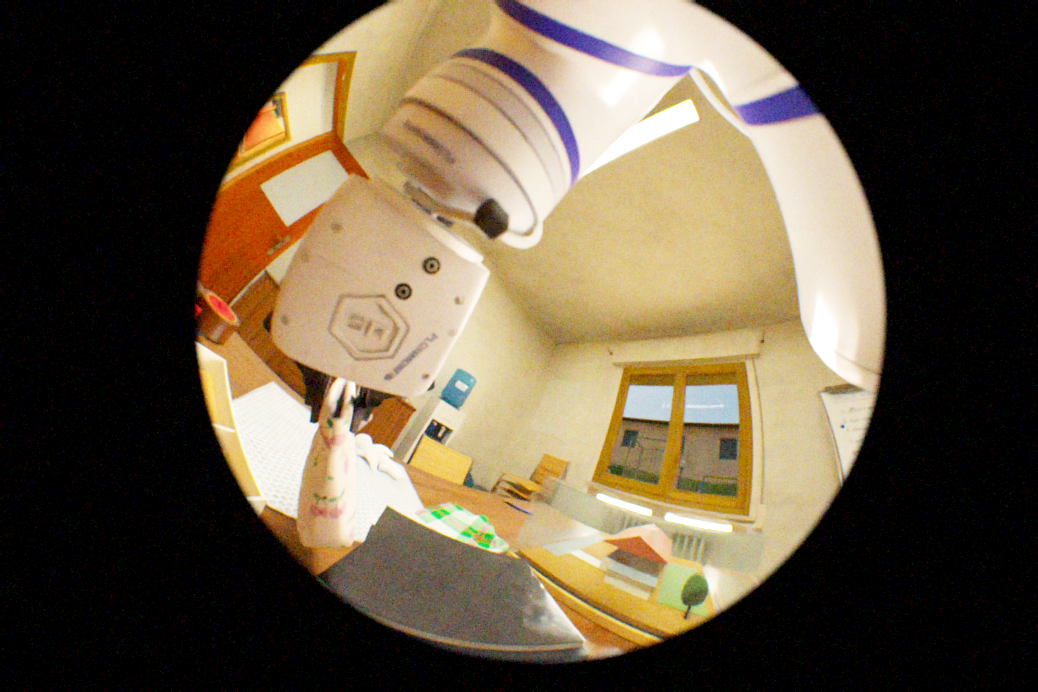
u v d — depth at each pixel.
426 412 1.634
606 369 2.500
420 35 0.707
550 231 2.006
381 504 0.204
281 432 0.149
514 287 2.923
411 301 0.084
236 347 0.157
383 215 0.063
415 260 0.077
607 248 1.873
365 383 0.087
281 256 0.943
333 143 1.099
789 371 1.025
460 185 0.058
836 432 0.383
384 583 0.057
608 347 2.751
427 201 0.071
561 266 2.292
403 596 0.055
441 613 0.055
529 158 0.062
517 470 2.086
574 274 2.297
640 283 1.985
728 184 0.966
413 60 0.918
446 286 0.091
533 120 0.053
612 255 1.904
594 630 0.087
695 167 1.018
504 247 2.436
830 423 0.443
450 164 0.053
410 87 1.154
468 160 0.054
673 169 1.109
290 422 0.187
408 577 0.077
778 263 1.074
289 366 0.758
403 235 0.070
